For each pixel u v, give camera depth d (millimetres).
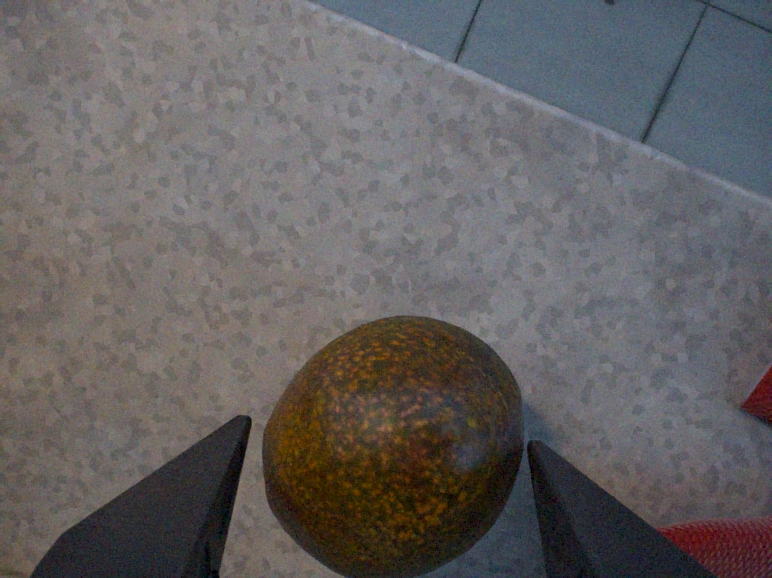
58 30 185
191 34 185
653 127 1057
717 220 194
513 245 195
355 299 198
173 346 201
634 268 196
